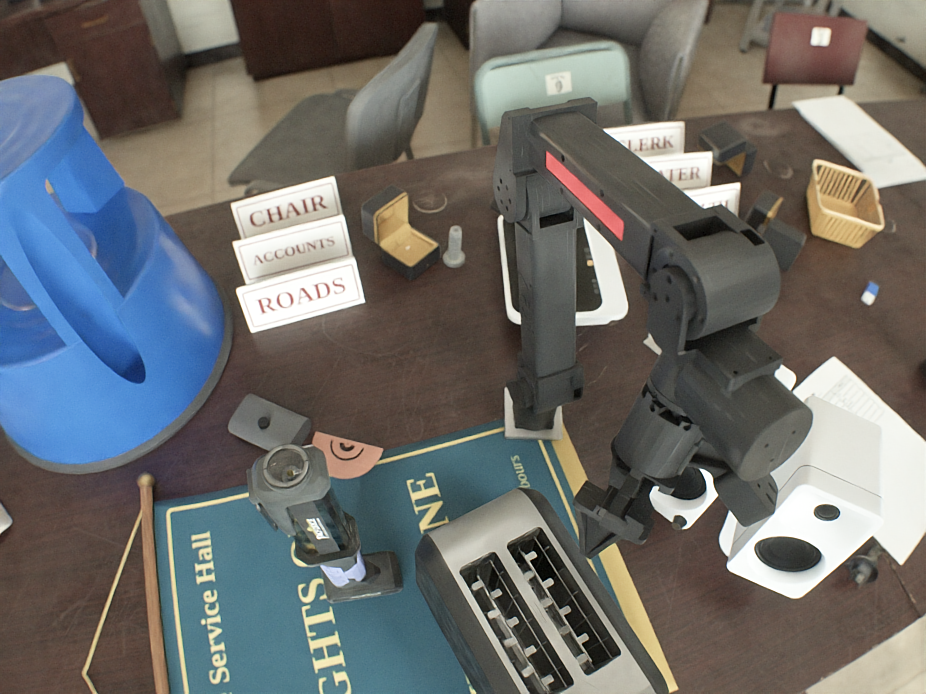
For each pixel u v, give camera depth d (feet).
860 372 2.897
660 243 1.212
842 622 2.137
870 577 2.193
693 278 1.101
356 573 1.997
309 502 1.421
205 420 2.683
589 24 6.828
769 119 4.332
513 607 1.914
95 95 7.288
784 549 1.963
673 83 5.402
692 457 1.393
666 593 2.248
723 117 4.301
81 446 2.374
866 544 2.336
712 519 2.434
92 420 2.307
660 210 1.250
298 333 2.995
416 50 4.412
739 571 2.035
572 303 2.094
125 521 2.364
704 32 10.578
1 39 7.549
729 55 10.029
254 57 8.558
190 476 2.511
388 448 2.628
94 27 6.555
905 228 3.625
